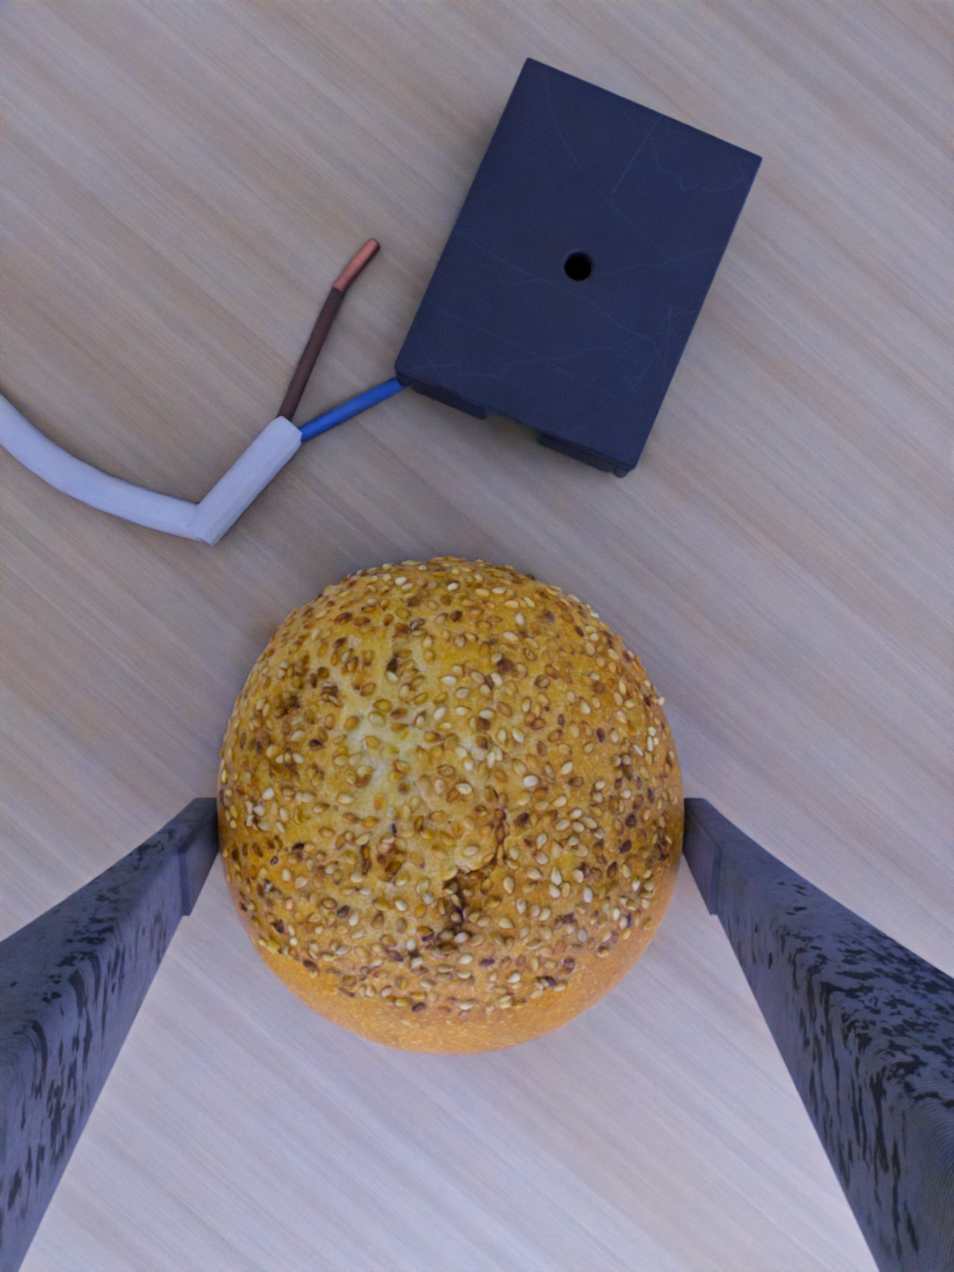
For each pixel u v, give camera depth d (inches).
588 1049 6.18
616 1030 6.19
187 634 6.20
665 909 5.47
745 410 6.35
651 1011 6.20
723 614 6.30
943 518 6.36
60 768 6.15
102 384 6.24
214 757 6.18
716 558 6.31
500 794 4.80
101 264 6.27
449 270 5.83
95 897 4.42
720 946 6.22
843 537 6.34
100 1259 6.05
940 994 3.59
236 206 6.31
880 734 6.30
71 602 6.19
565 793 4.86
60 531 6.20
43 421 6.22
